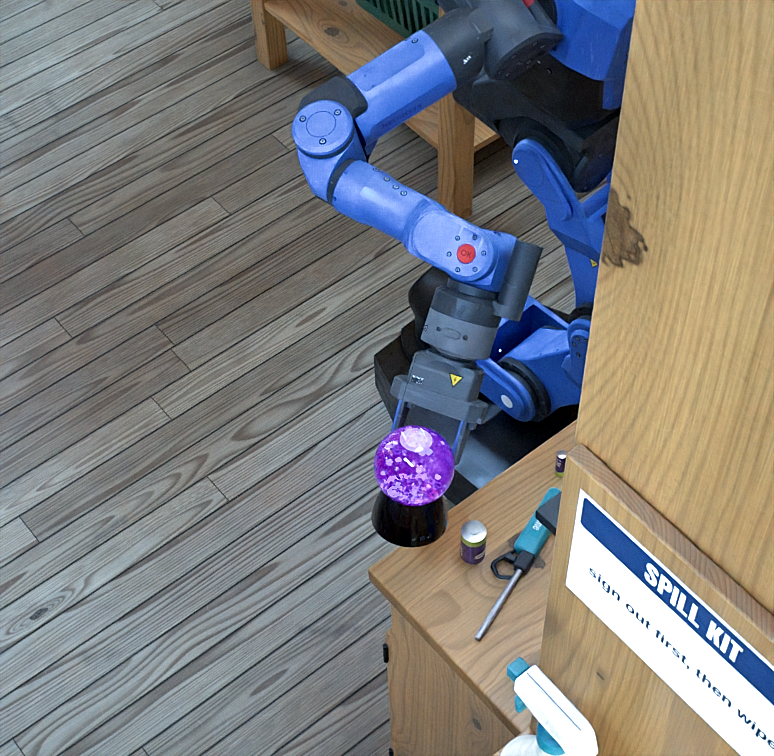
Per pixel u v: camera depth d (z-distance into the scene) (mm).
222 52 3833
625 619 1157
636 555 1081
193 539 2927
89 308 3304
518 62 1903
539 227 3426
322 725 2678
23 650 2785
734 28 724
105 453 3060
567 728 1200
